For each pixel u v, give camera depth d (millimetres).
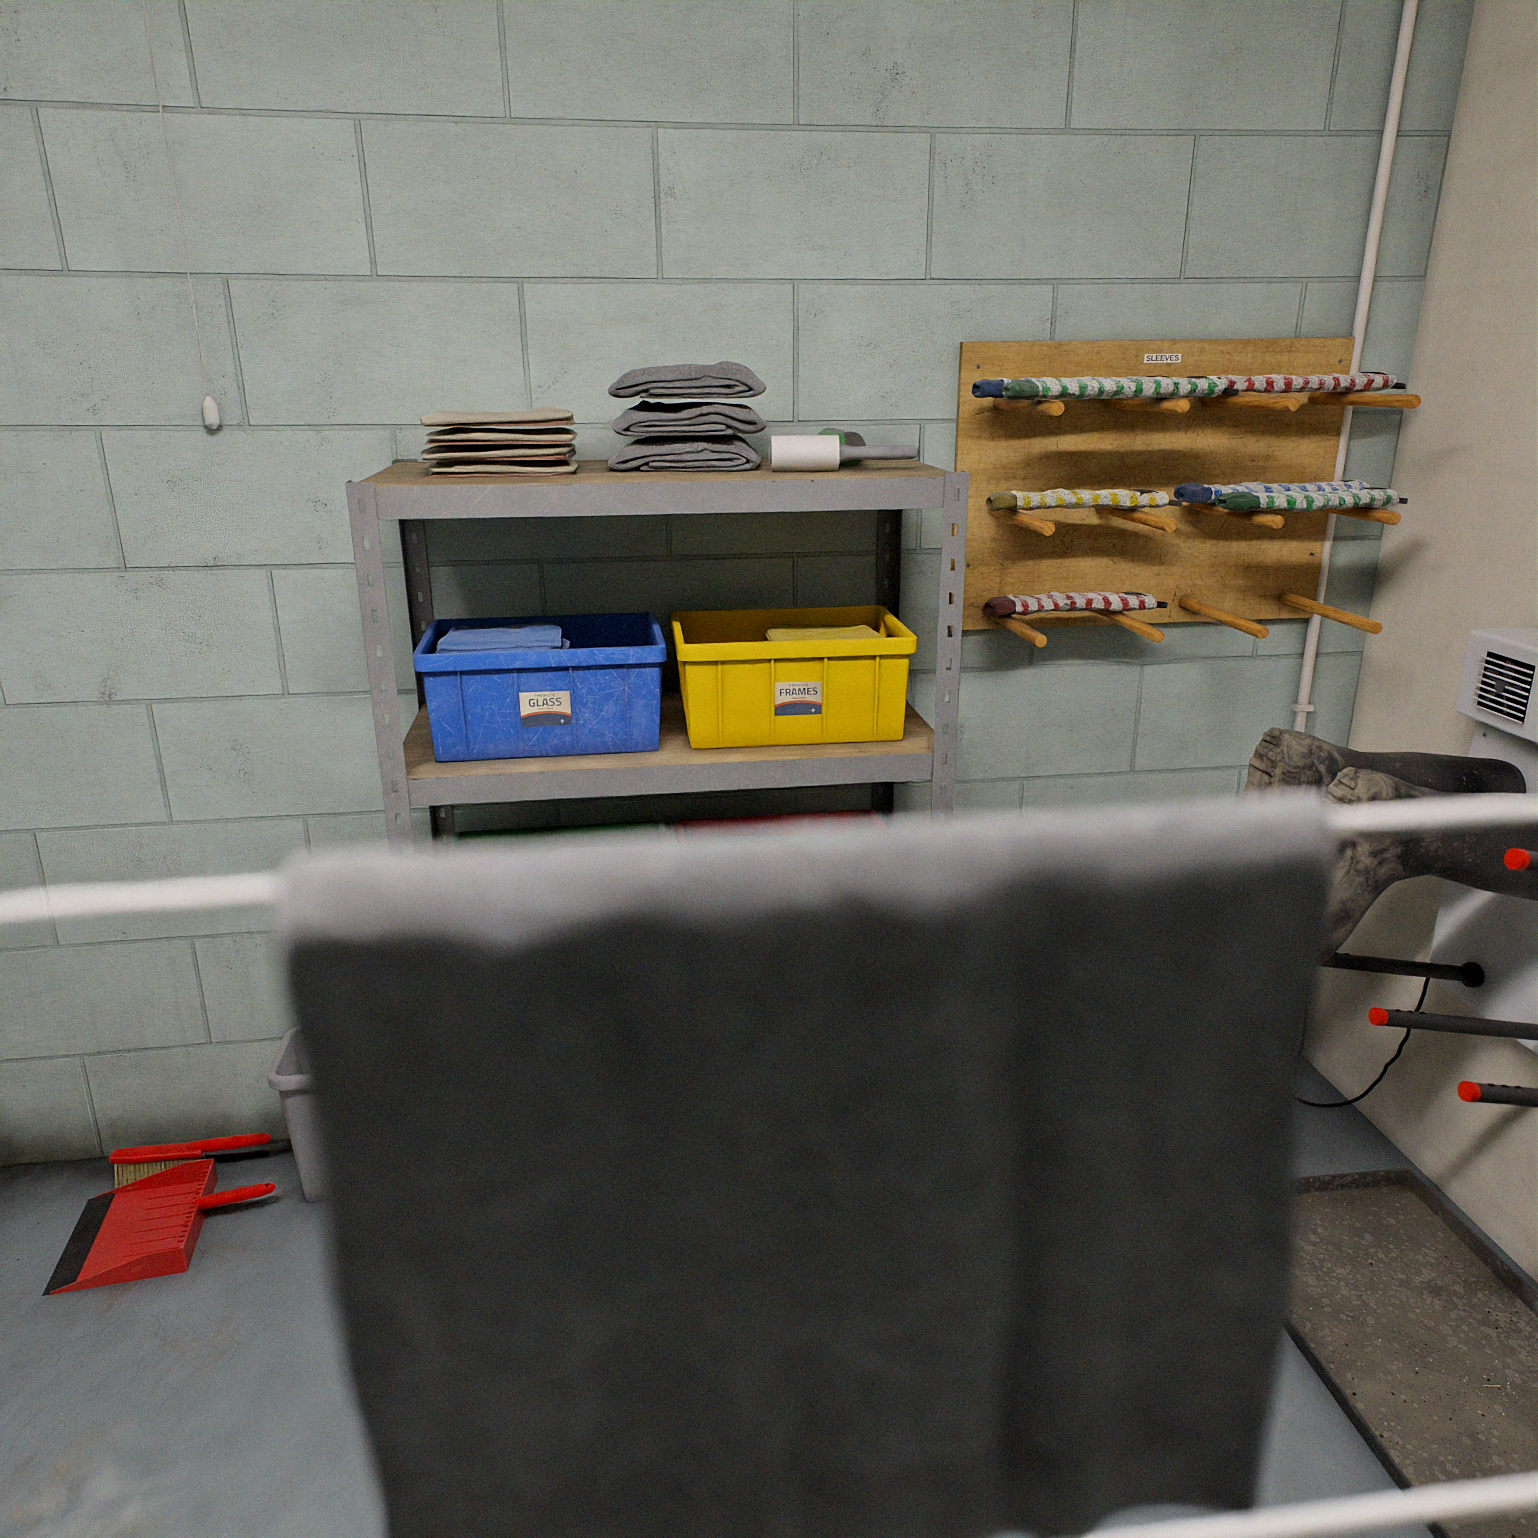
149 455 1944
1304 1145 2339
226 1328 1915
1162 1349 496
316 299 1905
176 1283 2010
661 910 391
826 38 1888
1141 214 2037
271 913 2218
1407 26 1981
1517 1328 1903
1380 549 2290
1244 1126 466
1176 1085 450
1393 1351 1856
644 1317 452
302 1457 1692
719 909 394
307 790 2153
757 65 1887
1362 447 2222
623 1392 459
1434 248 2115
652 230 1940
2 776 2074
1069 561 2193
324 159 1847
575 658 1769
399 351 1945
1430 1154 2240
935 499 1719
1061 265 2045
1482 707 1879
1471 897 1992
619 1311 444
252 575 2024
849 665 1840
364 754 2147
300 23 1789
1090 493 2013
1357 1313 1928
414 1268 419
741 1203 429
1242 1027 450
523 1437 442
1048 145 1982
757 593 2152
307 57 1803
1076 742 2332
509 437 1720
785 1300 450
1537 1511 1609
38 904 373
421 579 2059
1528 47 1898
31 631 2005
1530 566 1929
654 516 2083
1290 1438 1713
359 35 1803
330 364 1938
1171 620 2257
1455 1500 439
